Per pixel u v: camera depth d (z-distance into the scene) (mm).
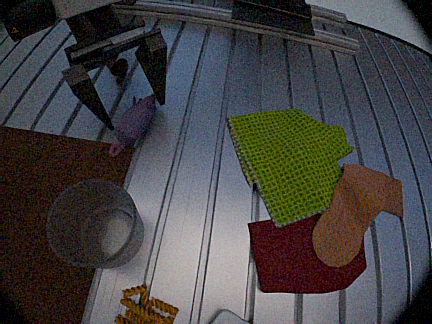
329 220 270
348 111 407
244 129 345
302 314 234
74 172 287
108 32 239
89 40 230
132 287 229
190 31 469
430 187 334
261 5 471
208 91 385
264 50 459
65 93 356
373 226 296
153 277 241
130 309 212
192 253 257
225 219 280
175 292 235
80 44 226
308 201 284
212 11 464
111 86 371
